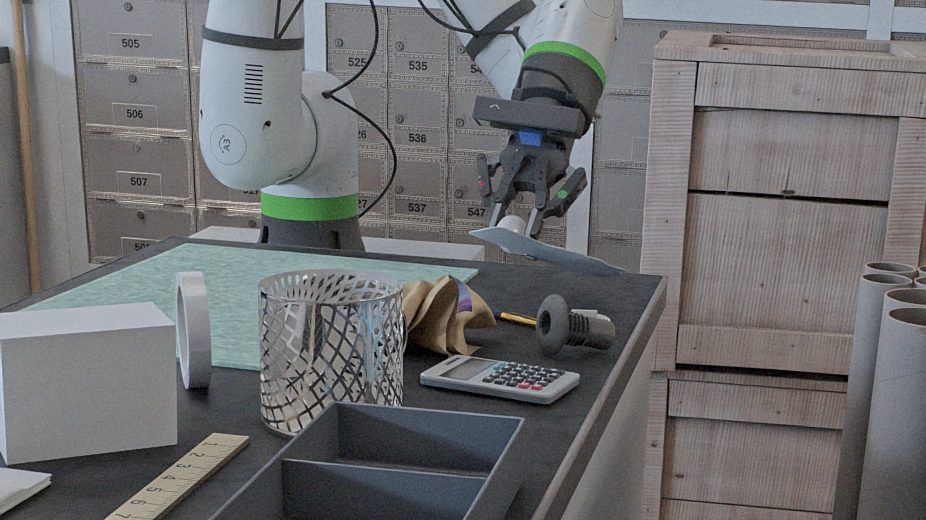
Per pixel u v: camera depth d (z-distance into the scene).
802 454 2.671
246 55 1.699
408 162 3.383
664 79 2.432
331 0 3.280
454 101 3.312
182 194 3.518
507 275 1.727
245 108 1.720
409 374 1.321
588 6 1.692
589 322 1.388
